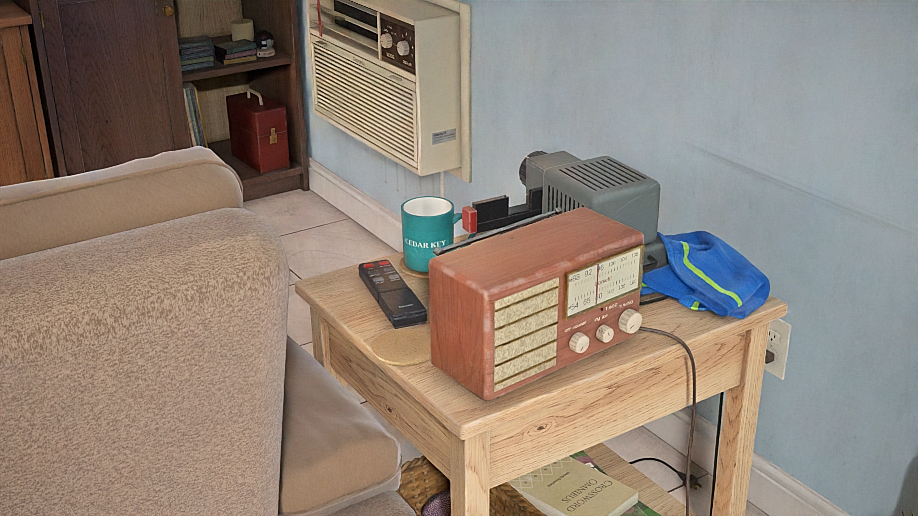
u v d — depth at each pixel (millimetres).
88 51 3104
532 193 1685
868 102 1738
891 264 1777
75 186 936
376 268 1685
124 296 876
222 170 997
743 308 1582
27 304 844
